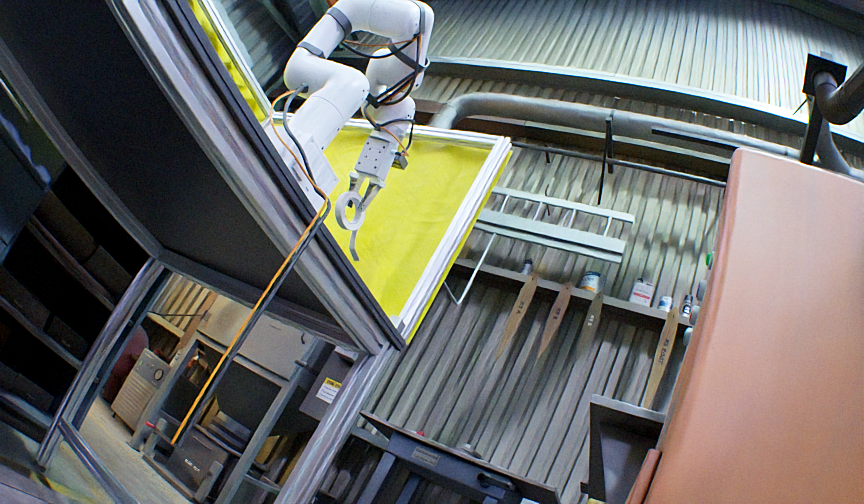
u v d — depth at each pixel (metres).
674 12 5.540
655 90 4.607
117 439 2.609
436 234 1.350
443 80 5.729
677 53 5.065
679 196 4.005
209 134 0.630
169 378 2.973
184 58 0.567
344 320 0.984
